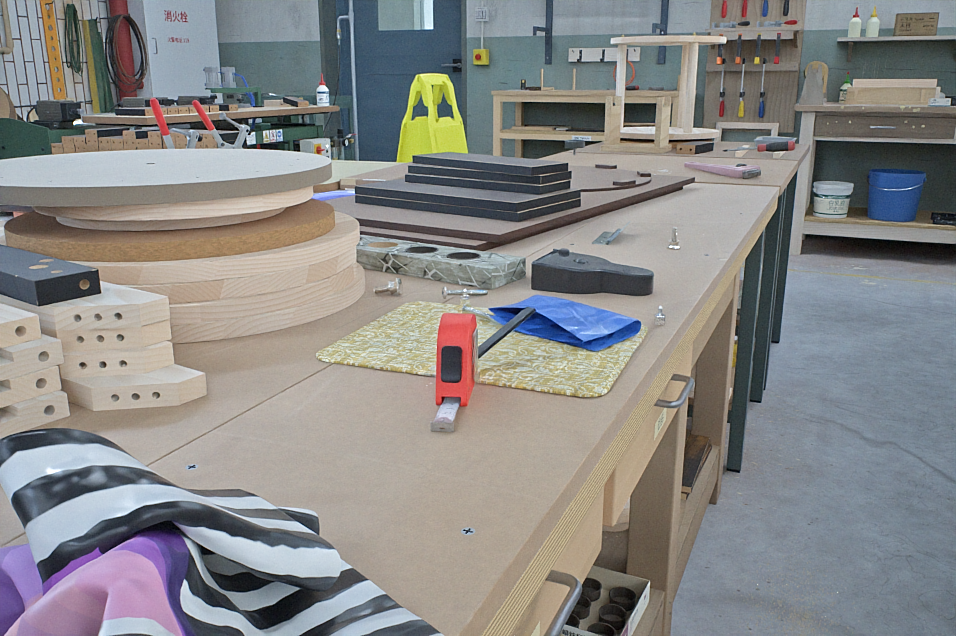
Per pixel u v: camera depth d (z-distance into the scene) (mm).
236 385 663
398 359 714
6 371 572
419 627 364
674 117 4826
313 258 838
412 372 686
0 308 614
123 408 617
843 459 2162
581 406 619
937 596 1595
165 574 295
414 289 958
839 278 4076
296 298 820
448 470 520
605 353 728
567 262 954
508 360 711
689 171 2115
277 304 804
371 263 1051
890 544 1771
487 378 669
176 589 308
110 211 783
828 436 2300
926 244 4850
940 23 4557
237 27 6388
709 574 1666
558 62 5459
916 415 2439
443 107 6082
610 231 1309
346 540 442
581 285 931
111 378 627
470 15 5618
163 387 617
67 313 619
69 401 630
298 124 4358
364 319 841
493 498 485
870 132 4299
